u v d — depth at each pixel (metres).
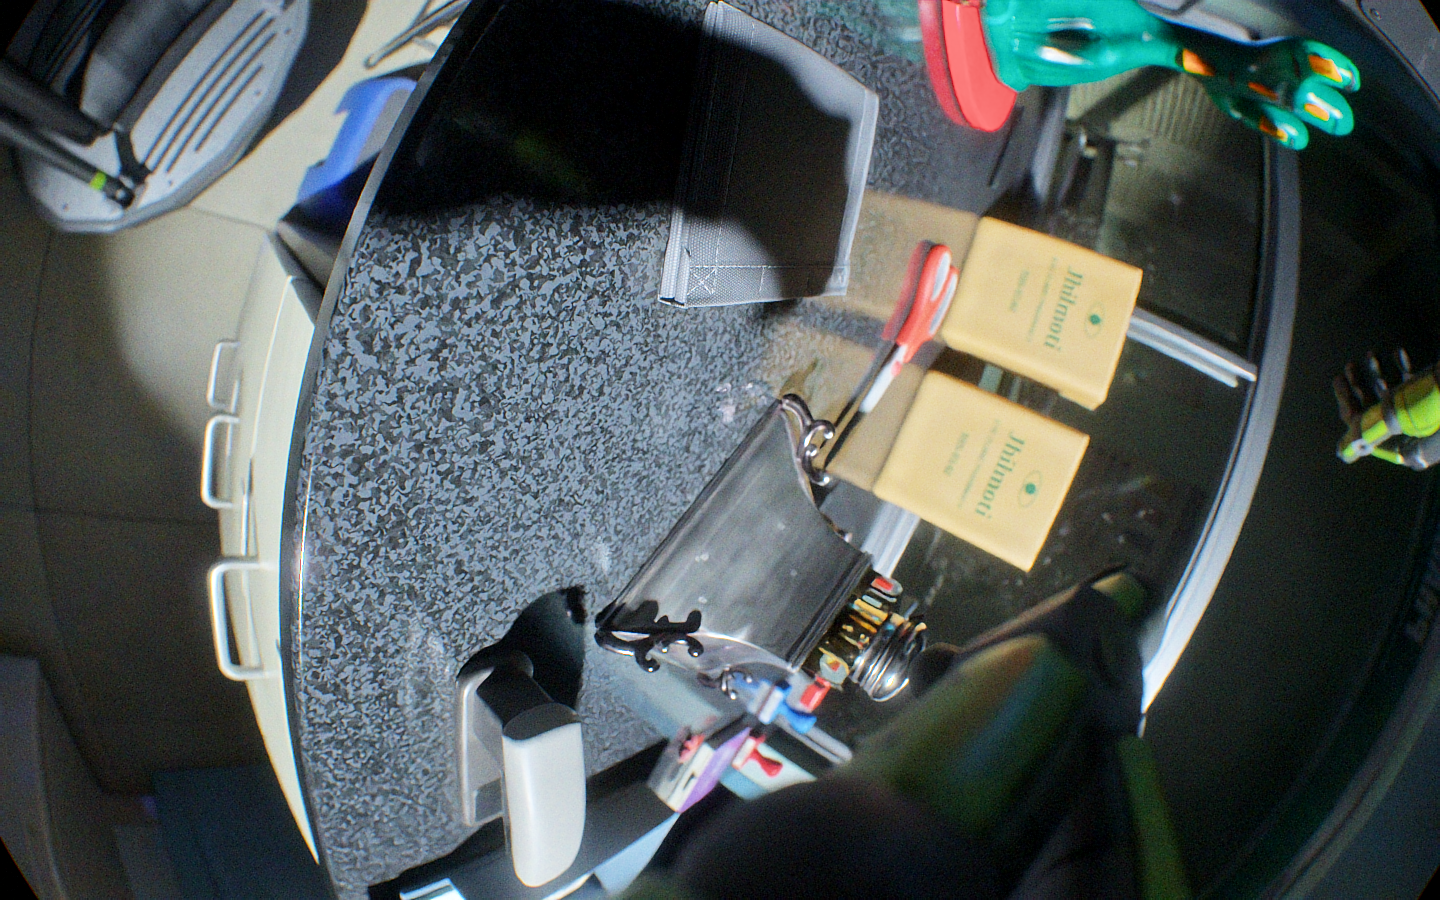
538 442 0.150
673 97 0.129
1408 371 0.095
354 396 0.098
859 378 0.332
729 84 0.128
